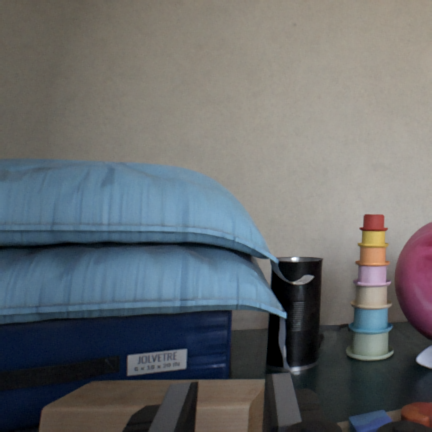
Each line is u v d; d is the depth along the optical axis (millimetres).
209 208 645
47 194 572
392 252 1532
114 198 599
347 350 957
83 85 1313
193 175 694
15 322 532
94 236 584
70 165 625
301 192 1463
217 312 638
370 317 929
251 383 544
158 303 575
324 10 1548
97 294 559
